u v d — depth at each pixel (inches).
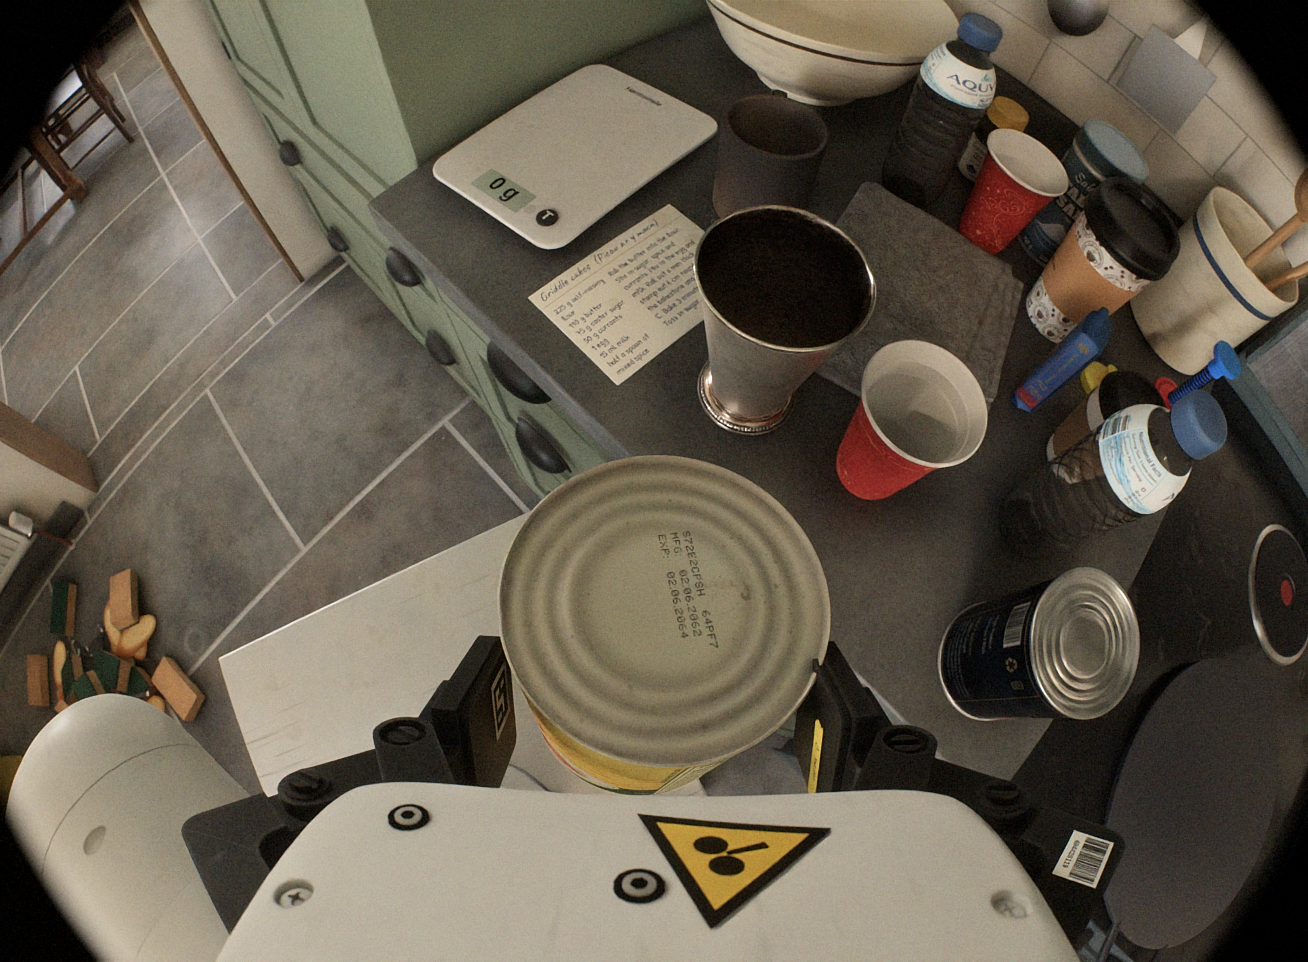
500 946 2.00
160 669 45.80
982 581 16.62
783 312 16.17
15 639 46.17
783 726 40.39
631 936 2.11
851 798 3.23
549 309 18.63
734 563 6.03
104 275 61.68
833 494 17.23
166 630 48.66
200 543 51.51
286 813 3.53
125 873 3.96
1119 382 14.08
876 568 16.65
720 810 3.15
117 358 57.58
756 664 5.54
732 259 14.43
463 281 18.94
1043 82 20.02
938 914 2.16
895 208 19.55
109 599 49.00
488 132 20.25
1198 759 15.10
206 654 48.45
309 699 15.93
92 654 47.01
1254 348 17.64
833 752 4.69
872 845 2.73
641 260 19.29
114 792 4.53
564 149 19.97
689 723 5.21
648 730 5.16
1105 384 14.40
